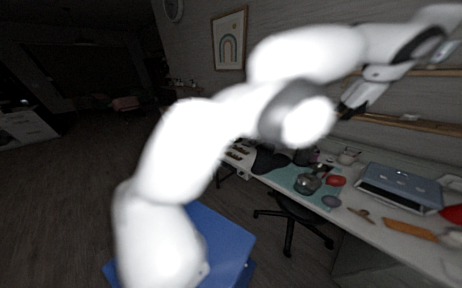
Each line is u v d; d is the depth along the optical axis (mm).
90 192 1485
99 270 905
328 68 197
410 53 281
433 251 439
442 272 396
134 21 3345
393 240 470
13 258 983
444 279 383
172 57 1799
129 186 228
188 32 1379
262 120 154
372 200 604
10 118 2221
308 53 175
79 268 918
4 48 3018
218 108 183
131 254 184
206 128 166
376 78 388
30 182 1658
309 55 176
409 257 428
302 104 137
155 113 3929
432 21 264
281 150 972
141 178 192
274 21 836
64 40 3480
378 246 463
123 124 3256
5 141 2397
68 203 1373
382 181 589
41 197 1452
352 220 533
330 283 810
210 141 173
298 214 799
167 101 4350
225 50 1166
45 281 868
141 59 4678
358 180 646
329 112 152
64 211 1296
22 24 3023
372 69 388
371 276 550
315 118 142
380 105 699
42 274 899
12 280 878
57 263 947
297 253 942
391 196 605
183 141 165
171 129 169
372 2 569
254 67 211
